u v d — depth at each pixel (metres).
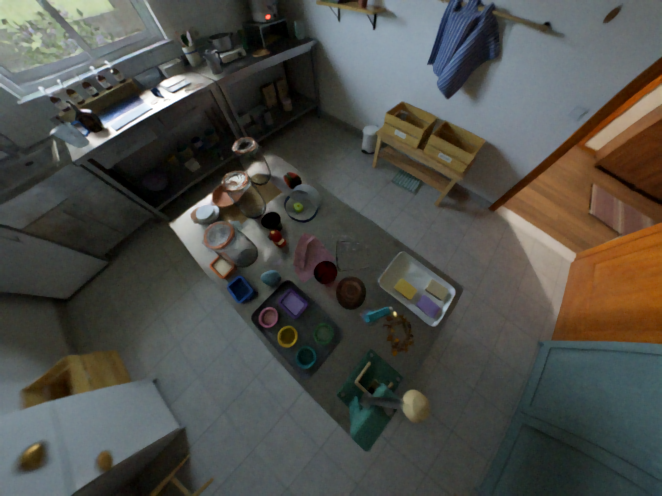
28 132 1.087
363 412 0.391
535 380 1.127
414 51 1.387
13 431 0.561
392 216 1.866
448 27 1.073
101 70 1.182
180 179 1.819
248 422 1.139
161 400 1.109
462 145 1.608
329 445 1.089
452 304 0.661
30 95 1.037
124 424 0.825
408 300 0.667
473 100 1.366
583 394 0.830
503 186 1.661
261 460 1.044
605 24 0.721
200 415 1.145
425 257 1.671
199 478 0.979
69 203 1.150
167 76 1.451
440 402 1.189
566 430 0.784
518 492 0.766
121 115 1.233
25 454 0.543
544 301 1.476
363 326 0.632
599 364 0.853
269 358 1.321
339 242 0.774
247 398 1.204
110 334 1.353
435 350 1.339
